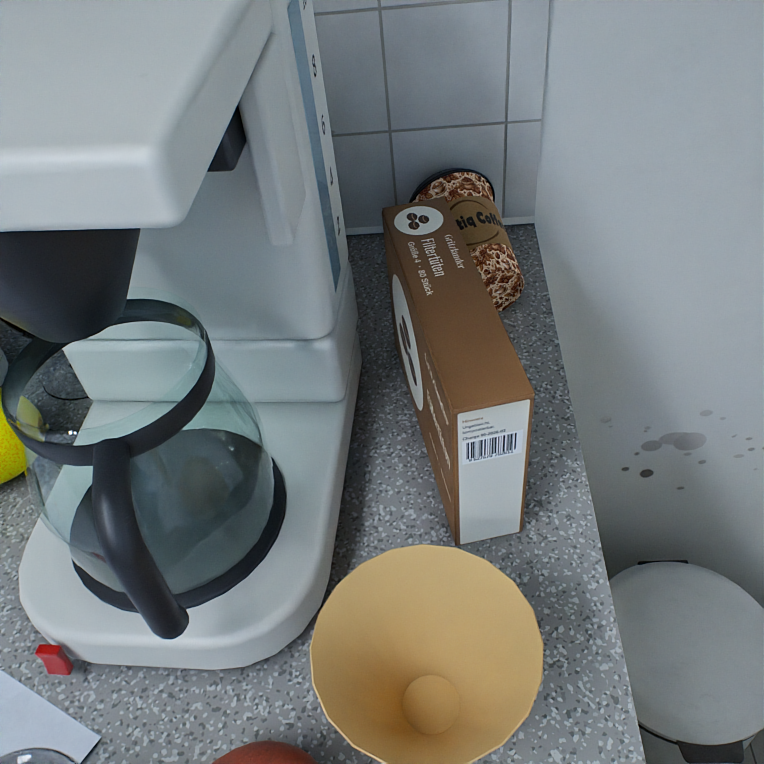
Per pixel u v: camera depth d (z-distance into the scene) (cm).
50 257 27.2
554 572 46.3
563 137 65.9
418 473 52.4
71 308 30.8
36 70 25.9
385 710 39.6
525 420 40.4
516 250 68.6
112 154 21.6
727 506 105.6
